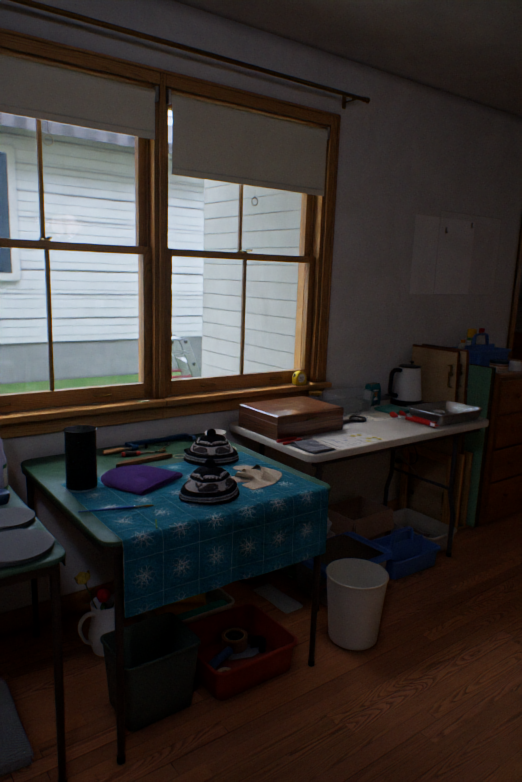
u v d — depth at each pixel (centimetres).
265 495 194.8
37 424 225.1
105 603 220.0
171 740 183.5
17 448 223.6
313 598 215.3
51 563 147.0
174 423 262.5
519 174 382.4
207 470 188.0
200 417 270.1
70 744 180.6
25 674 210.8
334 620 232.1
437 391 333.1
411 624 249.7
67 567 244.4
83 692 202.9
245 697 203.3
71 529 242.5
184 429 266.1
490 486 347.8
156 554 165.1
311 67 271.7
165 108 232.7
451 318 367.2
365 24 243.4
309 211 295.5
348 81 285.9
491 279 384.9
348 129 291.3
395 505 365.8
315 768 175.0
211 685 202.5
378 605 228.2
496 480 354.2
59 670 157.8
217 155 249.5
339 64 280.9
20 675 210.2
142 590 164.4
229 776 171.2
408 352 348.7
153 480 198.3
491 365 340.3
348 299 312.0
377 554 274.0
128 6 218.7
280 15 237.8
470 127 345.4
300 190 278.1
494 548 323.8
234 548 182.0
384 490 344.0
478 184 359.3
